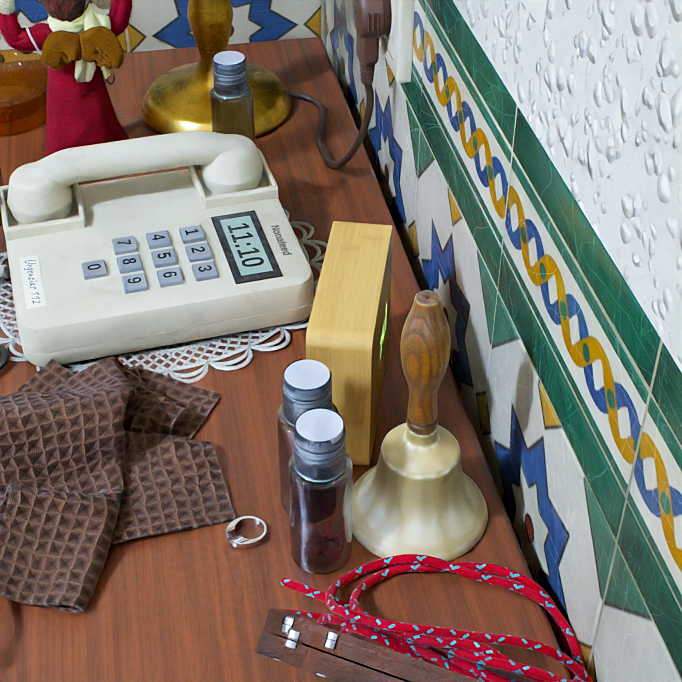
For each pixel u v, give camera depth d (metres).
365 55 0.891
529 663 0.618
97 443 0.698
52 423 0.689
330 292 0.694
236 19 1.215
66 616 0.641
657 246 0.477
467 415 0.764
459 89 0.747
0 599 0.649
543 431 0.655
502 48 0.649
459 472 0.666
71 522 0.663
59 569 0.653
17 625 0.636
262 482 0.717
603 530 0.578
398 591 0.654
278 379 0.789
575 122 0.552
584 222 0.556
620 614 0.568
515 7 0.619
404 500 0.660
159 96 1.047
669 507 0.495
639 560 0.535
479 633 0.598
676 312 0.466
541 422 0.657
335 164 0.977
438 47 0.786
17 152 1.013
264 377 0.791
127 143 0.857
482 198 0.724
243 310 0.805
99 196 0.888
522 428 0.694
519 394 0.692
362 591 0.644
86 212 0.871
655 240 0.478
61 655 0.621
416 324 0.599
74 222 0.850
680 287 0.460
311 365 0.649
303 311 0.822
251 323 0.814
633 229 0.499
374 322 0.672
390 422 0.758
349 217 0.937
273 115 1.039
